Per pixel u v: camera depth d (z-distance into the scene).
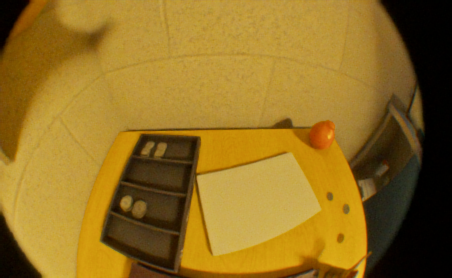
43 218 0.072
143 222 0.186
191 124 0.402
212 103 0.346
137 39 0.226
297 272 0.095
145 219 0.190
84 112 0.229
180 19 0.201
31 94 0.082
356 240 0.077
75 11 0.110
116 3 0.153
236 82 0.299
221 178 0.239
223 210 0.196
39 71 0.088
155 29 0.214
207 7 0.183
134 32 0.213
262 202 0.198
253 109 0.352
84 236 0.144
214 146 0.305
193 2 0.175
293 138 0.301
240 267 0.129
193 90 0.321
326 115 0.339
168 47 0.245
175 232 0.163
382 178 0.410
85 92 0.226
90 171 0.239
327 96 0.290
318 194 0.191
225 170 0.250
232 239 0.160
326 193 0.187
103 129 0.298
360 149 0.481
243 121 0.384
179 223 0.187
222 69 0.279
